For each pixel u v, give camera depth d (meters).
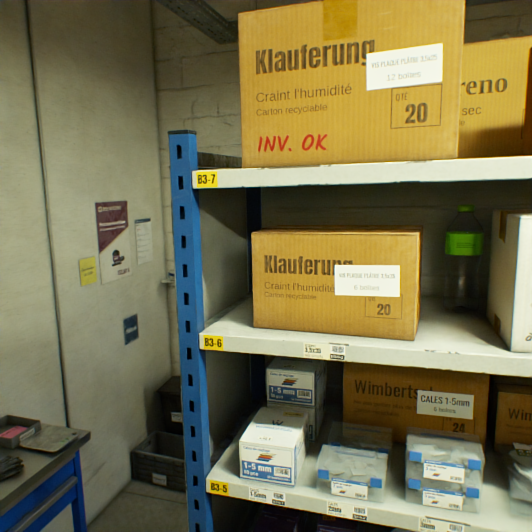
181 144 0.825
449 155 0.716
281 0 3.140
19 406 2.390
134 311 3.351
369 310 0.816
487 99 1.080
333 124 0.762
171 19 3.395
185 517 2.982
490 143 1.093
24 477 1.845
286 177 0.780
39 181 2.466
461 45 0.686
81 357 2.828
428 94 0.711
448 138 0.712
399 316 0.799
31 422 2.210
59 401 2.662
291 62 0.767
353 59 0.736
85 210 2.817
